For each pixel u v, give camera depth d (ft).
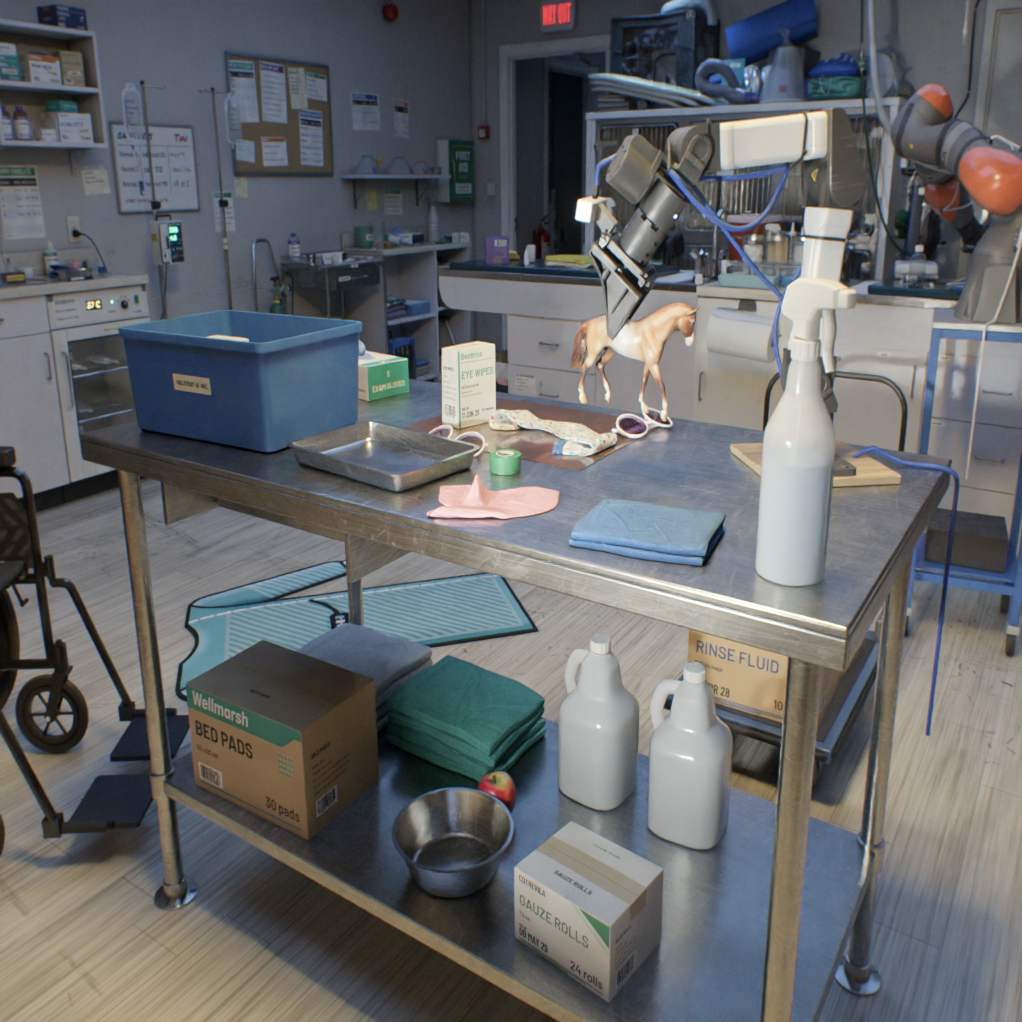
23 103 14.726
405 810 5.667
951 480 11.938
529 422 5.845
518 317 15.226
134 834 7.350
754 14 20.164
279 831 5.889
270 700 5.948
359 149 21.390
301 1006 5.808
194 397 5.515
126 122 15.316
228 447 5.483
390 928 6.409
